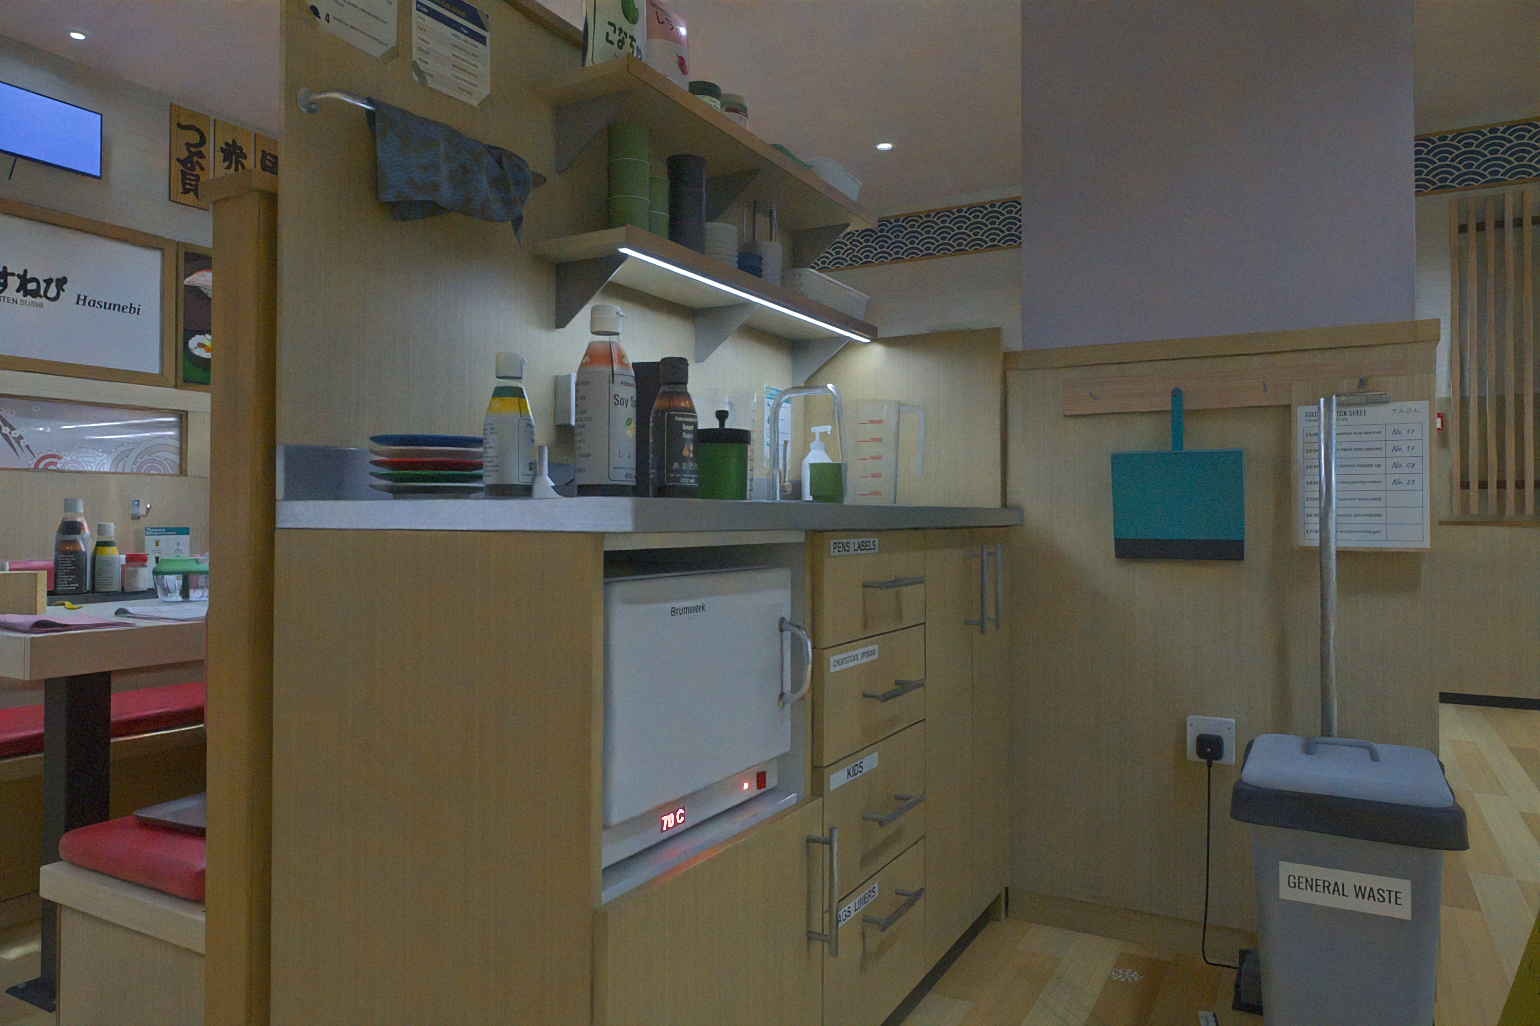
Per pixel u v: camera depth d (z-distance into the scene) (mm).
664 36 1755
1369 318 1944
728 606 1243
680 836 1217
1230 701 2025
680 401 1170
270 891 1263
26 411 2558
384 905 1145
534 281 1640
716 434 1229
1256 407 2010
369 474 1259
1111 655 2138
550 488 1507
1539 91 4600
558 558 1028
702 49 4206
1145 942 2102
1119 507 2094
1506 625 4744
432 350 1454
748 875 1230
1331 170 1979
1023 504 2233
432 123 1354
